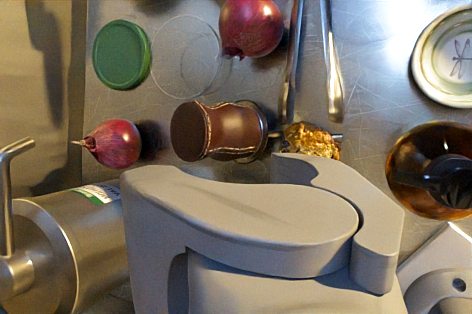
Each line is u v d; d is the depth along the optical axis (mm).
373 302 84
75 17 542
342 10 370
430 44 332
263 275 92
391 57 356
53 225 344
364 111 373
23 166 502
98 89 516
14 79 469
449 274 335
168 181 130
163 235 113
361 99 372
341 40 374
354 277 89
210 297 88
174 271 119
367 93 369
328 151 372
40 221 347
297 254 87
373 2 357
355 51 369
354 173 138
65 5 523
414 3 343
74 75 558
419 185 185
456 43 326
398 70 355
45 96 517
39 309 359
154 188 122
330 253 89
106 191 438
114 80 493
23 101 486
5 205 332
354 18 366
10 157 328
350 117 379
